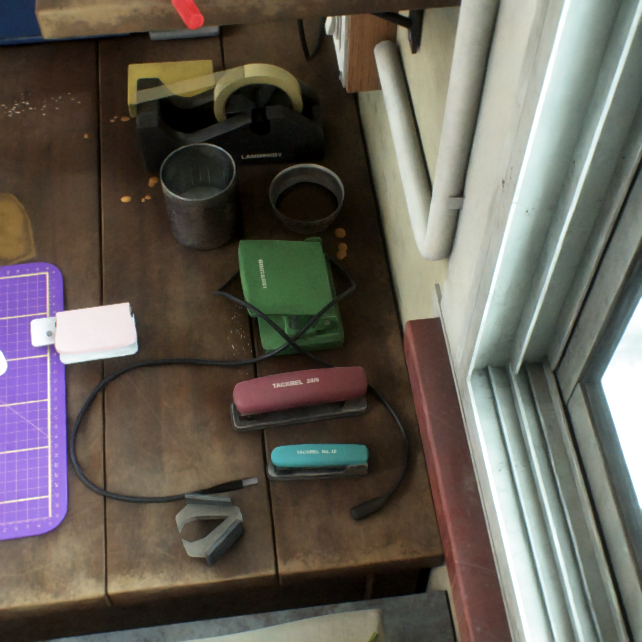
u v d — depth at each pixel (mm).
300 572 905
